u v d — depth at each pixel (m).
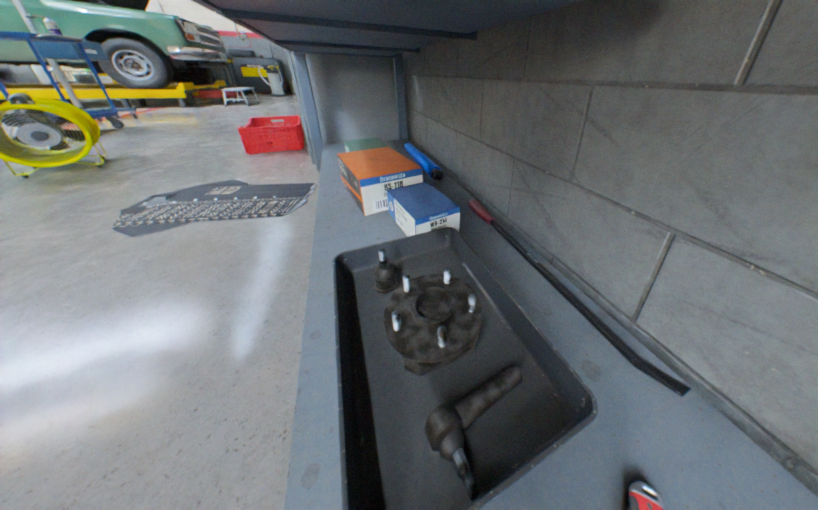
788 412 0.305
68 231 1.025
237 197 1.318
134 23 3.826
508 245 0.646
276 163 1.840
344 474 0.236
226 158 1.917
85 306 0.707
